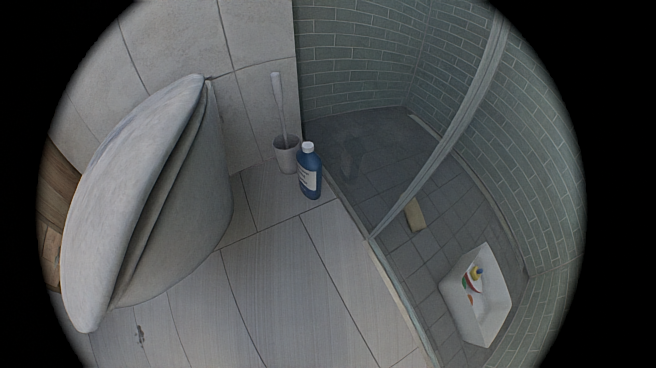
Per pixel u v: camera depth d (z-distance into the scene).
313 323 0.406
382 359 0.336
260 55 0.311
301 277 0.469
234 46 0.255
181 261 0.140
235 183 0.633
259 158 0.654
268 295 0.444
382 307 0.416
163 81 0.224
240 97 0.402
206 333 0.374
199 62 0.245
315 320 0.410
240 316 0.411
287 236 0.529
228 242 0.520
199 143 0.151
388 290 0.439
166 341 0.331
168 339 0.337
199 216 0.163
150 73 0.179
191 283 0.450
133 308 0.365
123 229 0.055
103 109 0.134
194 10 0.106
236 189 0.619
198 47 0.207
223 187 0.253
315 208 0.573
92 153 0.178
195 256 0.174
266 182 0.629
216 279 0.462
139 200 0.066
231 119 0.451
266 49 0.301
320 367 0.338
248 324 0.401
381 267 0.466
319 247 0.510
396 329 0.379
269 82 0.400
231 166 0.614
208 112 0.184
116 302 0.053
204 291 0.441
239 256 0.499
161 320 0.369
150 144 0.077
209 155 0.182
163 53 0.160
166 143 0.085
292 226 0.544
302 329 0.397
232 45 0.250
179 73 0.237
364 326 0.394
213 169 0.197
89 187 0.061
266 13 0.199
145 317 0.359
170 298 0.416
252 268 0.482
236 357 0.345
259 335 0.386
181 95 0.118
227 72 0.313
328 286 0.455
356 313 0.414
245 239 0.526
